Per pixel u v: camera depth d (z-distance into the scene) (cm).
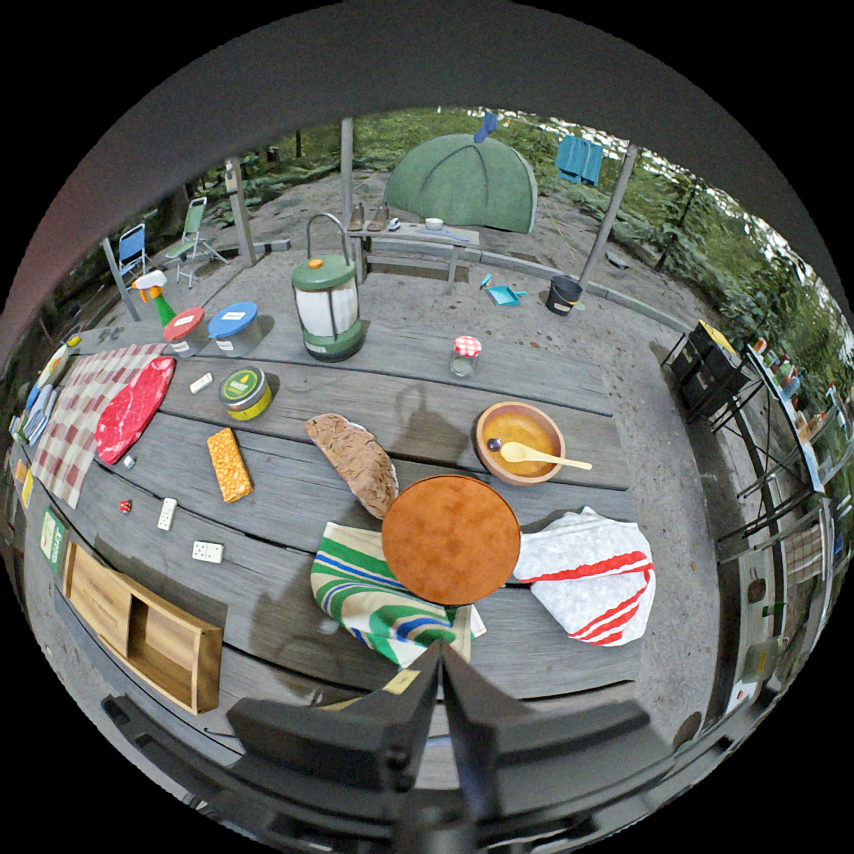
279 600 27.5
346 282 38.9
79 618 26.4
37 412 26.0
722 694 47.4
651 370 185.8
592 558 28.4
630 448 139.2
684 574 98.2
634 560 27.6
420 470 38.9
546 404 47.7
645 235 311.2
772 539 62.5
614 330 209.8
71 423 32.0
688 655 72.3
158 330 53.4
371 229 164.4
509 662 25.8
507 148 262.6
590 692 22.9
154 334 52.5
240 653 23.0
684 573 98.5
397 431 42.0
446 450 40.9
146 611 21.3
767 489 122.0
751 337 248.2
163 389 41.1
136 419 35.9
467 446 41.6
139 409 37.1
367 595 17.5
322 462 38.1
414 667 7.0
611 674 23.8
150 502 30.5
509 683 24.2
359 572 30.0
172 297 198.4
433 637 10.2
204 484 33.9
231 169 133.1
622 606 26.2
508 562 23.3
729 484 131.4
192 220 177.6
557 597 27.8
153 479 32.6
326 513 34.3
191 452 36.3
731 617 78.1
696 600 89.2
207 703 15.8
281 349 50.0
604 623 25.9
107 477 30.5
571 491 38.8
